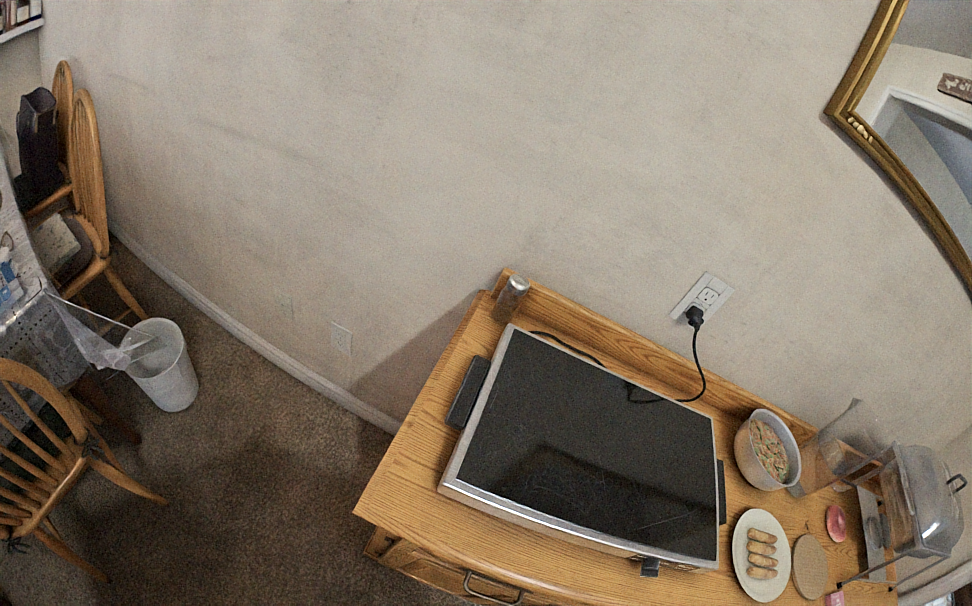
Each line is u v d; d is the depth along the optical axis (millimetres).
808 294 520
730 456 602
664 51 410
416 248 745
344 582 853
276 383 1239
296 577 809
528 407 497
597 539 386
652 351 656
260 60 590
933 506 302
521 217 632
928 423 526
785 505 542
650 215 554
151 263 1281
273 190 782
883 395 553
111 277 874
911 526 329
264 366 1265
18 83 753
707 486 479
